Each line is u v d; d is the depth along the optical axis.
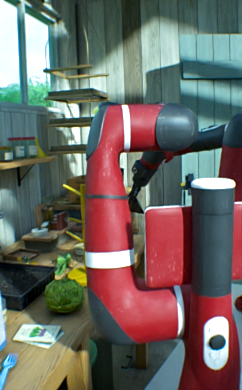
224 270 0.672
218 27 2.464
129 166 2.811
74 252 1.701
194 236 0.685
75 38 2.695
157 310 0.734
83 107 2.829
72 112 2.674
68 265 1.541
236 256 0.727
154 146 0.775
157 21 2.568
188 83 2.393
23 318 1.083
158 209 0.697
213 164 2.479
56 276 1.419
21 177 2.004
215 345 0.679
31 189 2.114
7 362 0.846
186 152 1.568
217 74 2.361
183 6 2.501
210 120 2.430
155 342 2.305
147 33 2.602
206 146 1.467
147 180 1.581
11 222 1.910
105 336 0.747
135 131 0.748
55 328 1.003
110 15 2.650
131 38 2.639
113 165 0.749
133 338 0.738
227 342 0.694
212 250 0.663
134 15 2.603
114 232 0.740
